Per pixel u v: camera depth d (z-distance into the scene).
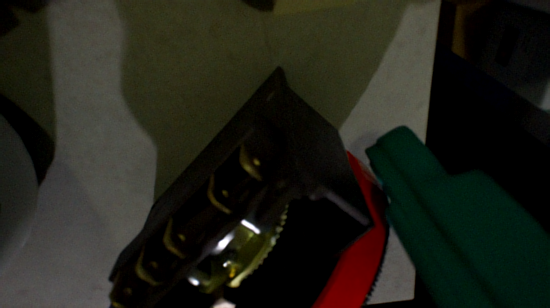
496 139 0.363
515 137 0.362
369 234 0.091
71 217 0.149
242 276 0.088
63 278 0.164
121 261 0.096
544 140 0.351
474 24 0.813
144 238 0.092
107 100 0.128
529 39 0.702
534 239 0.055
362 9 0.120
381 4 0.119
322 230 0.094
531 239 0.055
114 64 0.122
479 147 0.355
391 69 0.130
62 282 0.165
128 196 0.147
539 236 0.055
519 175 0.317
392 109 0.137
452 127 0.389
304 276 0.089
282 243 0.105
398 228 0.069
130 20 0.117
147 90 0.127
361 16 0.121
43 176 0.140
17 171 0.116
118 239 0.156
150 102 0.129
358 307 0.087
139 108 0.130
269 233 0.089
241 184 0.084
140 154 0.138
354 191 0.089
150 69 0.124
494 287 0.053
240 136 0.081
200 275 0.097
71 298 0.169
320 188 0.076
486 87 0.449
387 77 0.131
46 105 0.127
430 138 0.377
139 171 0.142
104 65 0.122
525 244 0.055
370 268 0.089
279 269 0.099
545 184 0.305
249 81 0.128
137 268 0.085
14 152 0.116
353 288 0.086
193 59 0.123
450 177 0.070
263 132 0.080
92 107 0.129
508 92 0.433
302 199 0.111
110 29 0.117
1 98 0.126
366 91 0.133
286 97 0.104
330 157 0.094
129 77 0.125
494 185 0.064
